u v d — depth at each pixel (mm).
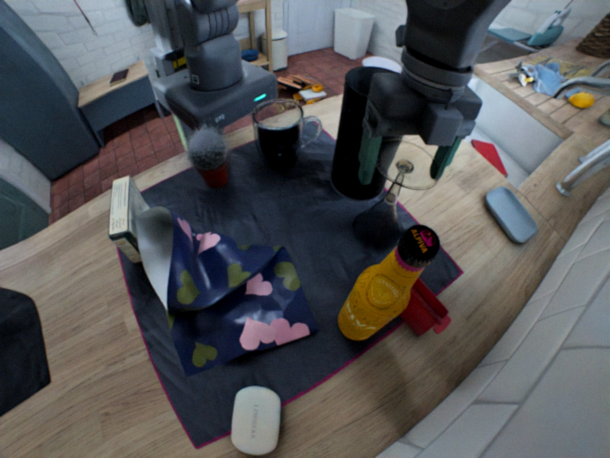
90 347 325
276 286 392
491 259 423
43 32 1360
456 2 143
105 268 397
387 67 2499
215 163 426
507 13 1449
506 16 1461
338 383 325
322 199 479
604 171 577
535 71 855
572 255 356
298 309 371
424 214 469
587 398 141
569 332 206
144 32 1684
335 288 394
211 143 411
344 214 463
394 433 287
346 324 320
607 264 255
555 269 376
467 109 233
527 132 826
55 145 1522
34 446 259
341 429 292
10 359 305
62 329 333
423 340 354
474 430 185
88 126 1720
